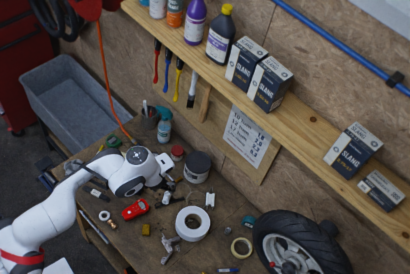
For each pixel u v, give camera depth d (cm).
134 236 176.0
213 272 170.6
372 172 110.6
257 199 182.9
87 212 180.1
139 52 187.8
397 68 96.3
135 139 199.3
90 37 219.8
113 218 179.5
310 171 143.0
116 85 230.5
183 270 170.1
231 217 184.1
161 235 177.2
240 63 119.1
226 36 120.1
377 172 110.8
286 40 117.2
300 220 127.7
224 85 126.6
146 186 147.8
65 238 265.4
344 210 141.1
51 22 220.3
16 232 111.1
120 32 190.7
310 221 127.4
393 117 104.9
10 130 292.4
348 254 154.2
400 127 105.0
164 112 182.8
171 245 175.2
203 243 176.8
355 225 141.3
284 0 109.7
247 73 119.5
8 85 253.1
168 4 131.4
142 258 171.4
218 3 129.7
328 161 113.9
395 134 107.4
